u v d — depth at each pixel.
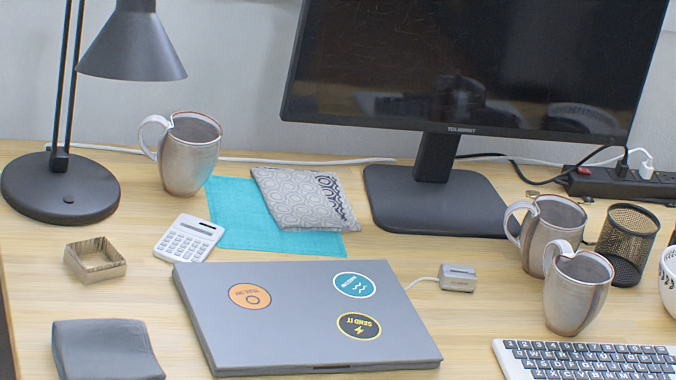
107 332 2.051
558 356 2.242
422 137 2.546
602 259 2.312
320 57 2.358
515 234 2.507
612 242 2.428
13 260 2.201
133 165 2.463
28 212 2.286
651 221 2.645
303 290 2.244
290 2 2.514
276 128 2.634
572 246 2.386
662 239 2.604
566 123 2.506
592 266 2.326
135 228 2.325
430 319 2.289
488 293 2.373
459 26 2.384
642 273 2.474
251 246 2.345
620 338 2.346
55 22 2.435
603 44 2.453
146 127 2.574
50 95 2.500
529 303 2.373
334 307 2.226
